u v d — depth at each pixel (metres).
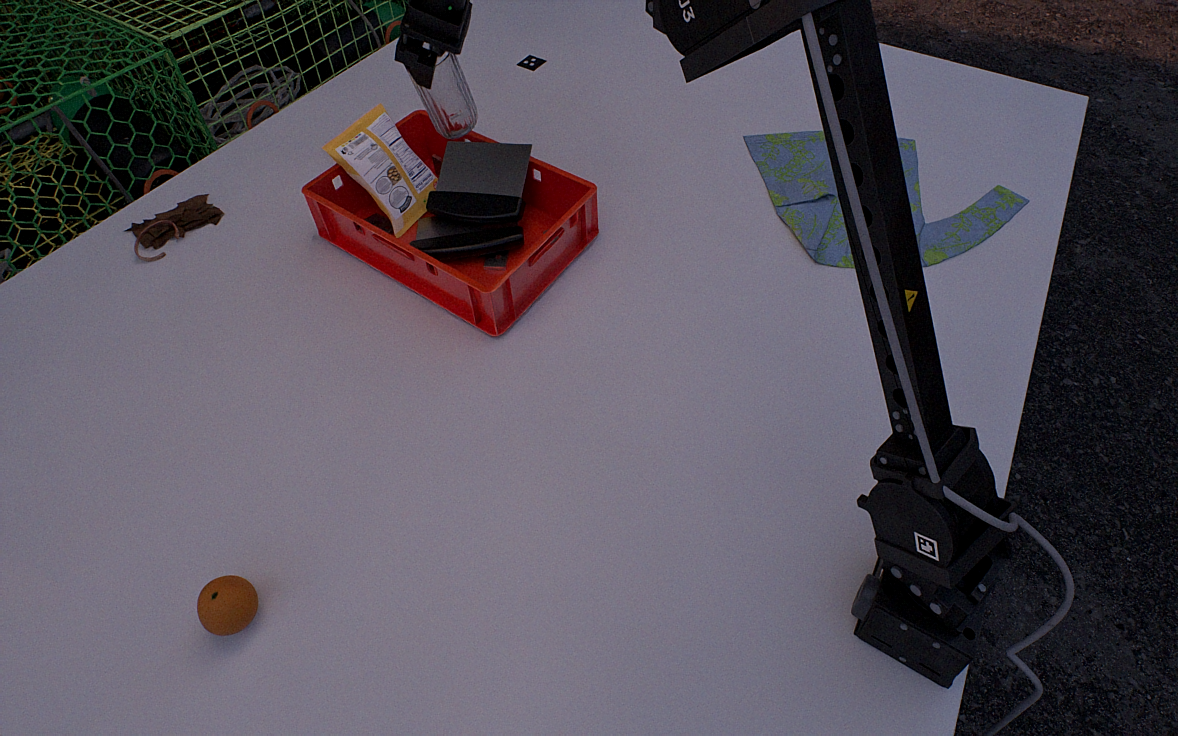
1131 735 1.395
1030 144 1.136
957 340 0.860
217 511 0.715
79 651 0.625
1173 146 2.740
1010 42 3.316
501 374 0.830
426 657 0.620
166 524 0.706
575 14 1.463
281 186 1.078
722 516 0.707
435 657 0.620
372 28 1.471
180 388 0.820
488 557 0.680
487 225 0.993
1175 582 1.598
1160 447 1.836
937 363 0.503
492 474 0.741
